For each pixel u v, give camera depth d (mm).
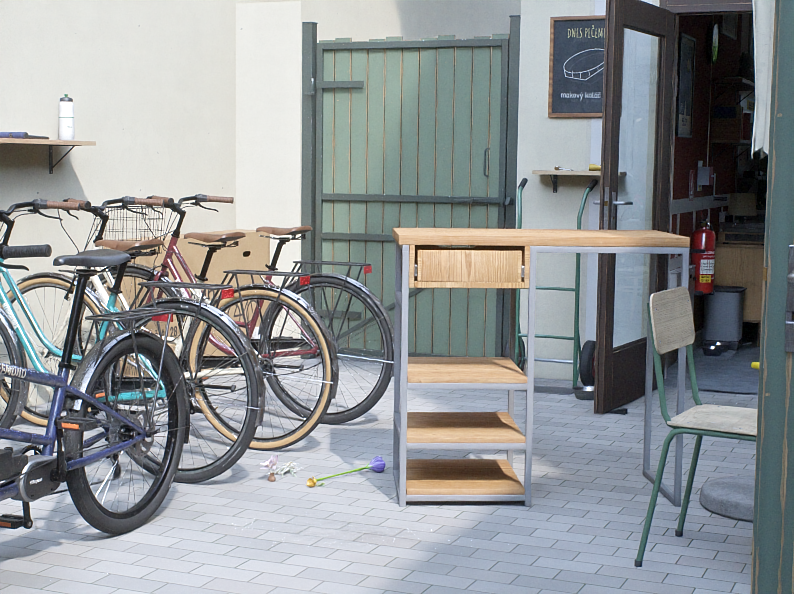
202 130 8031
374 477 5281
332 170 8213
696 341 9112
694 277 8430
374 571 4076
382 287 8168
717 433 4019
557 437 6097
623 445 5945
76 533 4447
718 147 9549
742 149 10489
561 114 7563
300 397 7031
